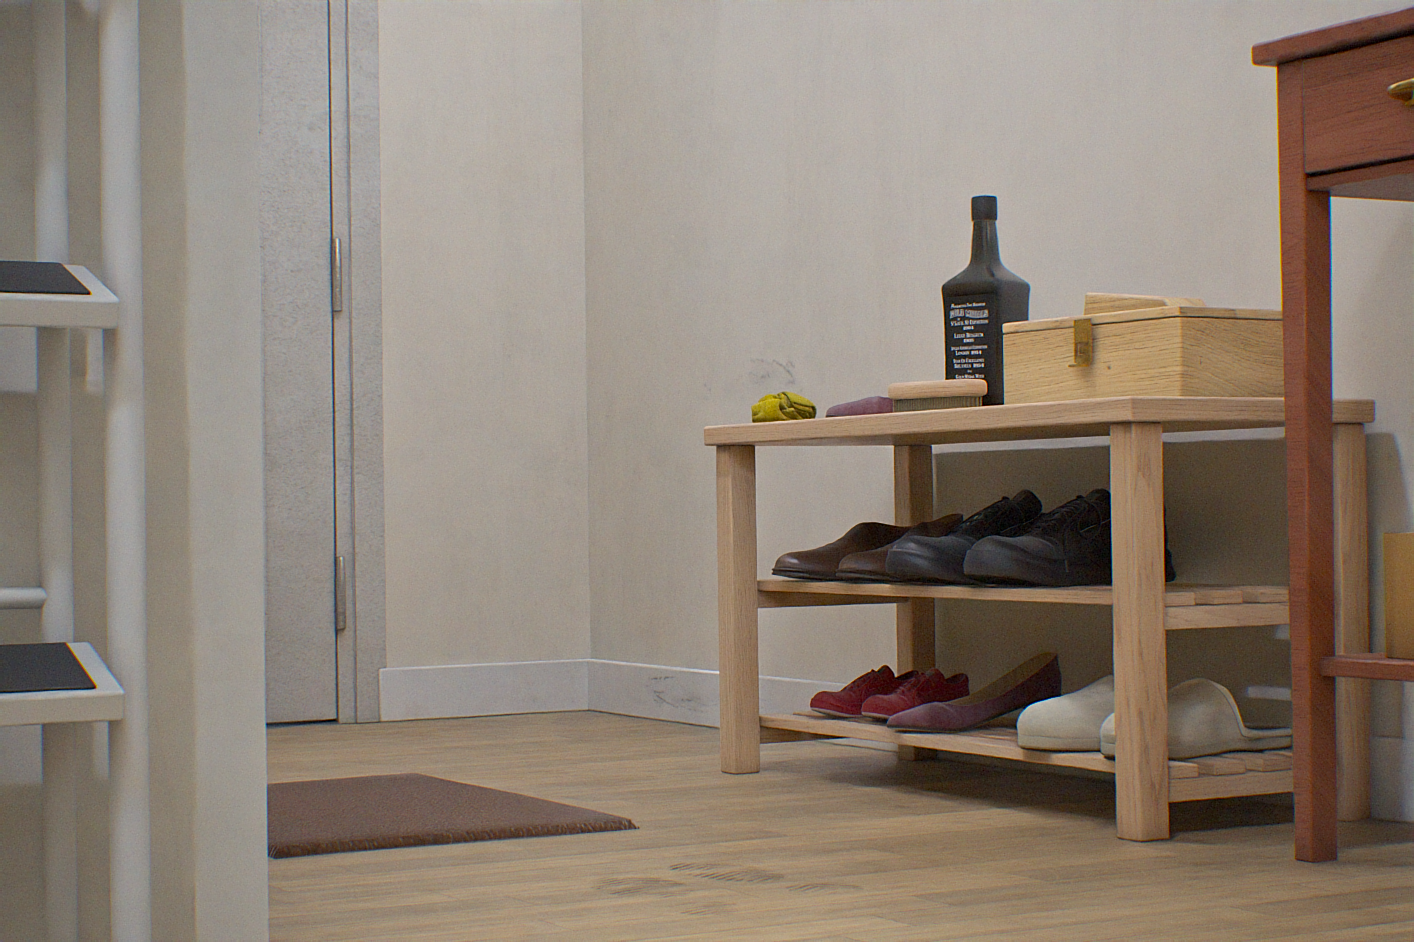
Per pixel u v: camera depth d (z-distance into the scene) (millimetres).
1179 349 2691
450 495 4361
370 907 2271
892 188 3642
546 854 2604
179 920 1697
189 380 1708
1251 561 2985
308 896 2342
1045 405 2744
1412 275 2758
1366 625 2788
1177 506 3101
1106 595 2744
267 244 4209
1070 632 3287
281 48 4227
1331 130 2428
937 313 3545
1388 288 2790
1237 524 3006
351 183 4277
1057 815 2868
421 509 4334
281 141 4224
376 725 4222
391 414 4311
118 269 1592
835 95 3773
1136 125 3165
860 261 3716
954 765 3435
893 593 3104
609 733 4006
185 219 1709
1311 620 2465
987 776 3290
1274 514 2950
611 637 4414
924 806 2972
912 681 3289
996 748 2921
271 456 4205
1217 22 3032
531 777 3361
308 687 4228
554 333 4464
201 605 1709
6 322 1532
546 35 4468
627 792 3165
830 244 3787
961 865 2481
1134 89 3168
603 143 4430
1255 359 2750
